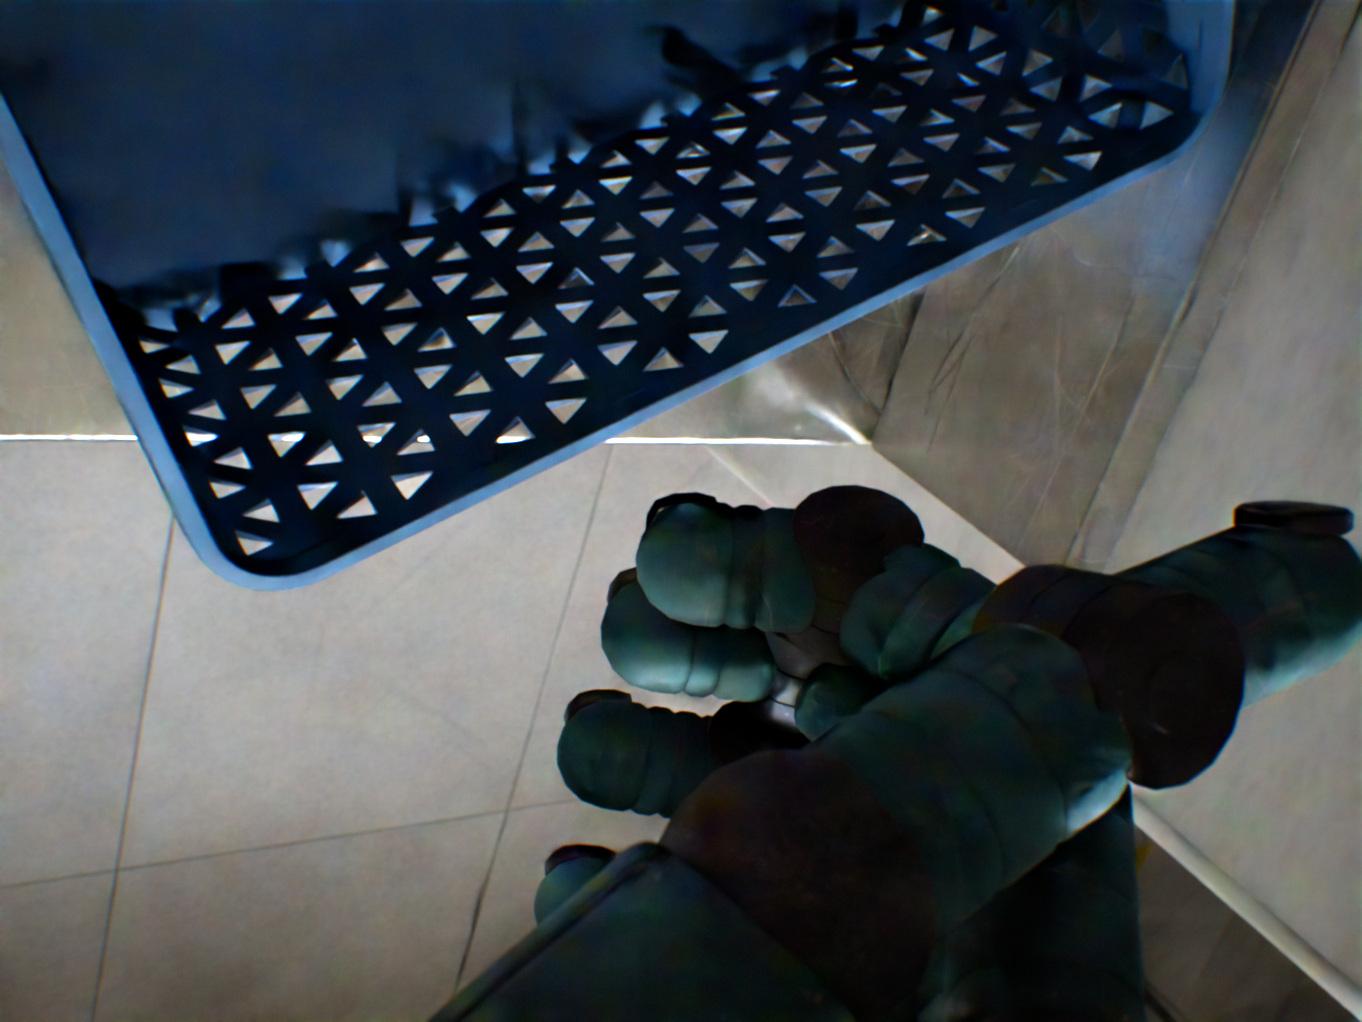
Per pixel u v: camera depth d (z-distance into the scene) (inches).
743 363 13.97
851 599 6.54
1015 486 19.99
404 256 15.93
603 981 4.29
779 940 4.44
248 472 13.69
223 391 14.63
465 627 66.60
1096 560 19.58
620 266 18.38
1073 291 19.15
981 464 20.45
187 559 57.72
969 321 20.55
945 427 20.95
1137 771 5.08
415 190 16.21
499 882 76.17
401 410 14.11
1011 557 21.51
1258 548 5.52
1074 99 16.50
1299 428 17.96
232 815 65.11
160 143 14.59
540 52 16.16
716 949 4.34
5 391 15.27
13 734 57.61
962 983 5.23
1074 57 16.68
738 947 4.35
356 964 73.76
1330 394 17.63
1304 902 18.08
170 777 62.42
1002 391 20.12
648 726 7.51
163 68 14.26
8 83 13.64
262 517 58.50
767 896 4.46
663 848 4.66
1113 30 16.26
